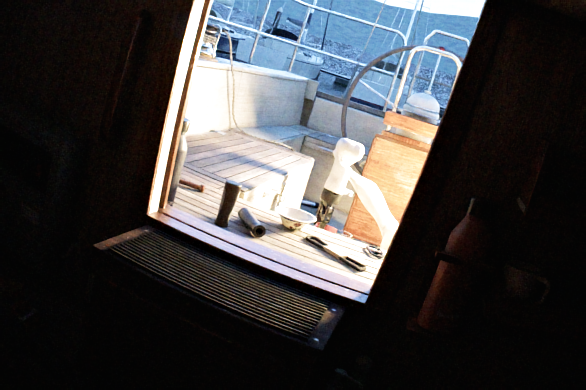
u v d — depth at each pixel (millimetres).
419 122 2810
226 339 837
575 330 861
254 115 3382
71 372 854
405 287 1045
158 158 1156
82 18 1233
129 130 1180
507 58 1064
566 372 961
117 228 1162
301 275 1100
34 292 1112
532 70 1053
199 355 845
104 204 1173
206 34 2787
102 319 876
